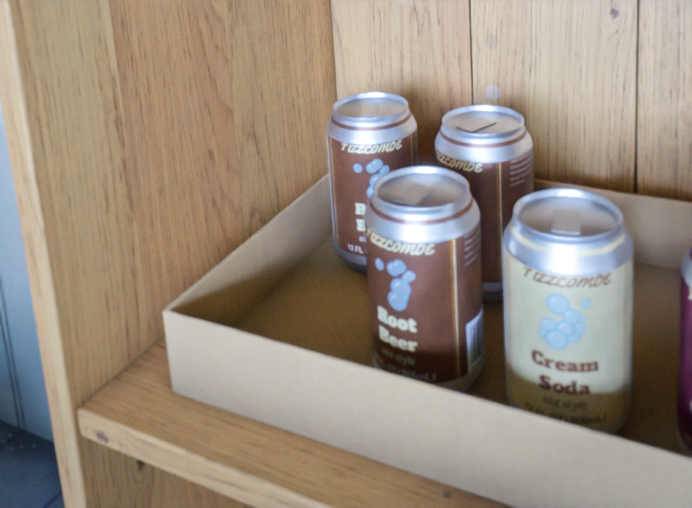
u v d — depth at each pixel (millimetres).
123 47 519
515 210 442
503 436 403
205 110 594
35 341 1101
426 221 450
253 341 466
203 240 600
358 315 567
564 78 652
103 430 490
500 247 556
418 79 715
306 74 712
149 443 473
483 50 680
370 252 471
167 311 495
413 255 450
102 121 506
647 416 459
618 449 376
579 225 426
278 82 675
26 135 458
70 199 487
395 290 460
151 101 544
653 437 444
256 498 440
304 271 625
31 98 459
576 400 424
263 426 475
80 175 493
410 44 711
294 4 689
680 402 416
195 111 584
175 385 504
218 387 487
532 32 657
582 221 432
